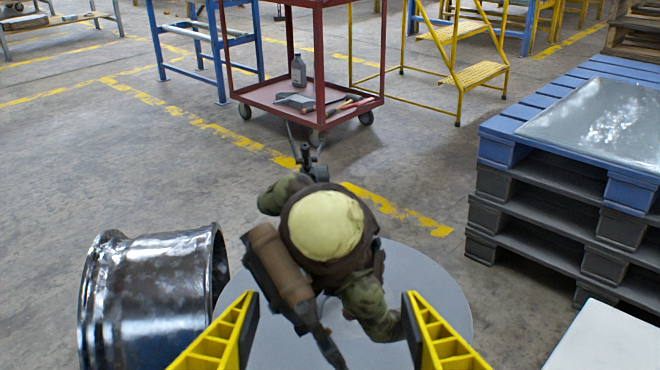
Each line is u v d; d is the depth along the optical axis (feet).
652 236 5.228
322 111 8.668
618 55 8.066
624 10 8.088
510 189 5.759
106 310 3.736
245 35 11.500
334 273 0.496
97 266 3.895
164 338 3.699
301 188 0.534
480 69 10.777
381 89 9.740
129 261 3.957
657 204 4.928
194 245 4.099
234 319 0.522
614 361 2.034
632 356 2.052
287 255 0.487
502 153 5.541
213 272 5.212
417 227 7.070
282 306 0.500
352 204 0.441
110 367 3.704
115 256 4.050
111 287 3.822
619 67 7.399
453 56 9.582
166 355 3.704
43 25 16.626
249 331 0.499
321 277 0.512
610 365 2.017
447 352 0.460
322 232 0.424
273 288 0.500
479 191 5.994
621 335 2.154
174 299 3.768
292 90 10.758
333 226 0.425
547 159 5.826
